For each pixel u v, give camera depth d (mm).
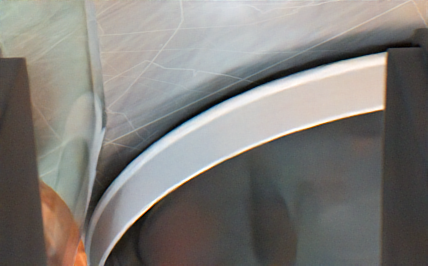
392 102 87
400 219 85
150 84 340
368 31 333
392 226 89
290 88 336
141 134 359
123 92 342
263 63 339
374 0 323
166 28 322
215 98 349
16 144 87
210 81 342
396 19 330
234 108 341
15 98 87
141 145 363
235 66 338
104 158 366
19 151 88
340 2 322
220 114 343
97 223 380
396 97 85
